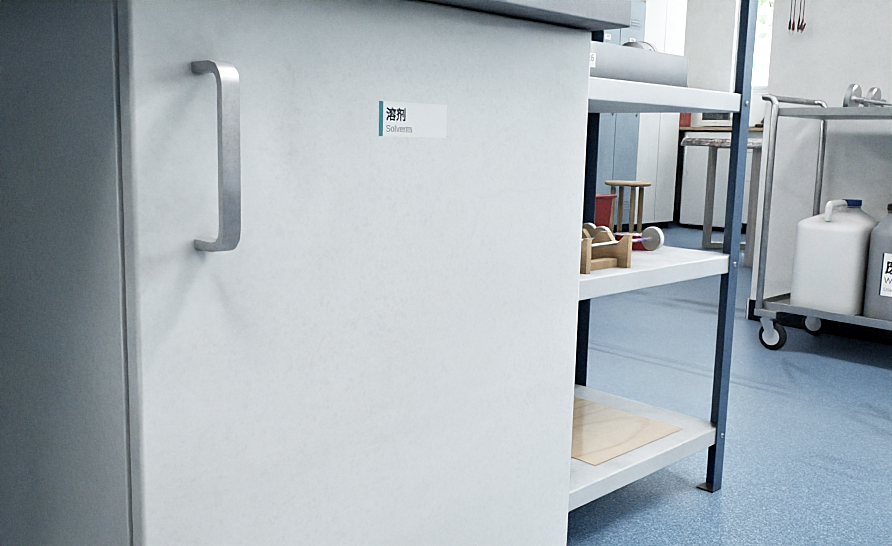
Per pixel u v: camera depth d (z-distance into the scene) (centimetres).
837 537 158.5
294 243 59.1
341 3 59.4
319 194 60.1
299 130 58.3
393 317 66.4
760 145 483.6
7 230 67.9
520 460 79.8
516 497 80.1
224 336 56.2
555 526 85.1
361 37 61.0
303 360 60.9
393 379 67.2
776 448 204.3
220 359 56.2
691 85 776.0
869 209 316.9
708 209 587.1
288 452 61.0
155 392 53.2
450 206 69.3
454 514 74.3
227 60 53.9
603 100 135.0
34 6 59.5
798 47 331.0
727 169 694.5
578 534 156.9
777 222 342.8
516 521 80.5
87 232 55.9
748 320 352.5
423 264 68.0
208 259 54.7
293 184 58.5
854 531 161.2
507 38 71.6
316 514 63.5
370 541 67.6
